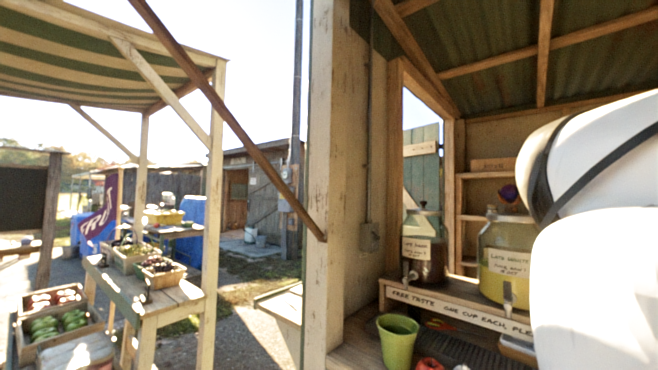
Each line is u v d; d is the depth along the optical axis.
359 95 1.059
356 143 1.035
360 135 1.060
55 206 2.389
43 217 2.386
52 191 2.377
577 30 1.389
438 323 0.920
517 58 1.568
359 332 0.858
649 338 0.112
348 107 0.994
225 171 8.536
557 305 0.140
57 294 1.529
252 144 0.561
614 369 0.120
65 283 3.732
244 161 7.781
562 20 1.323
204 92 0.496
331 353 0.742
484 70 1.742
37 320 1.233
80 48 0.948
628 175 0.160
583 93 1.939
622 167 0.163
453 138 2.036
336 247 0.786
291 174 5.167
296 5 5.450
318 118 0.806
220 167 1.160
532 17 1.312
